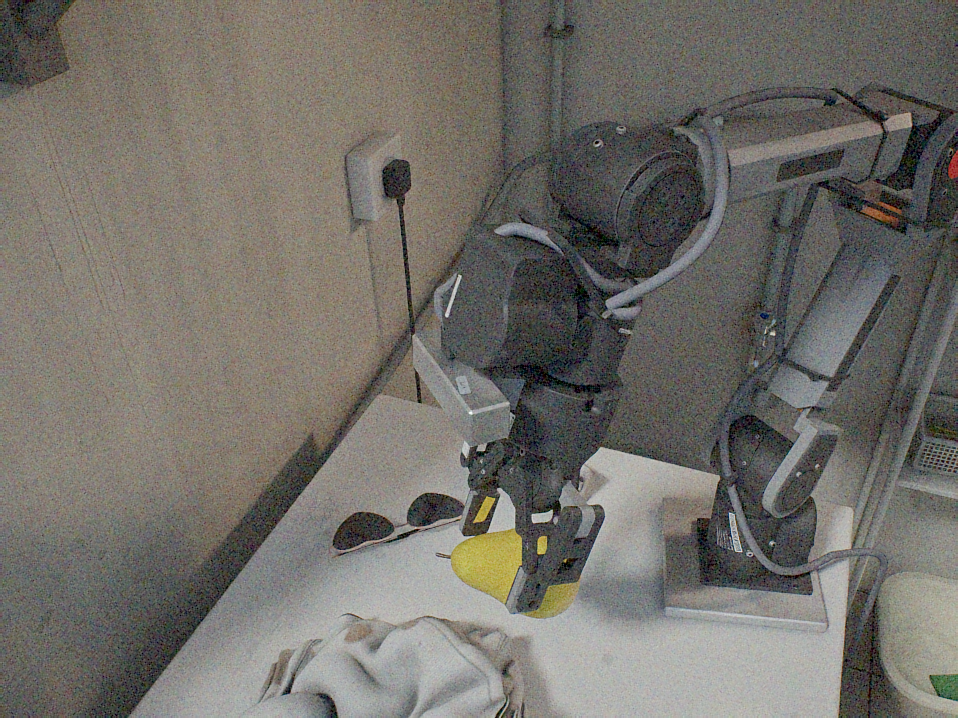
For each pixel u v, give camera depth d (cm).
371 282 117.9
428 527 88.5
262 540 104.7
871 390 157.7
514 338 45.8
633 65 140.2
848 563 83.8
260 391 97.5
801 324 71.6
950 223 64.5
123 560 81.3
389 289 123.7
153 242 76.3
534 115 151.6
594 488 92.4
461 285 47.9
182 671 75.7
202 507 91.6
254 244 90.6
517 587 56.6
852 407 161.2
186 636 93.7
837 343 69.1
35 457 68.8
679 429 179.2
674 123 139.4
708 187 48.9
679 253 156.3
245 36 82.3
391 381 131.0
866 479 166.6
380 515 87.3
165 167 75.8
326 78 97.0
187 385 85.0
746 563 79.0
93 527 76.6
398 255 124.2
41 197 64.2
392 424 101.5
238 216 87.1
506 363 47.5
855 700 164.5
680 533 85.5
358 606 80.8
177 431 85.0
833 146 54.3
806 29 127.8
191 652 77.3
